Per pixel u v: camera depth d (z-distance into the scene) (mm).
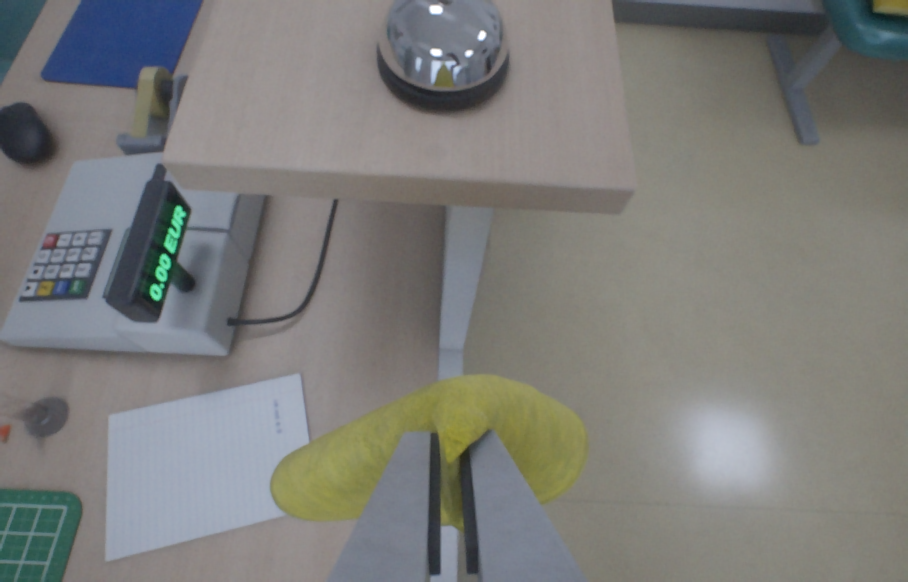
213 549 519
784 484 1296
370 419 155
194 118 306
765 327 1476
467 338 1419
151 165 640
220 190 316
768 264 1565
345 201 700
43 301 578
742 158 1735
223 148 298
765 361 1433
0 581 496
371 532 82
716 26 1990
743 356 1436
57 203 642
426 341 622
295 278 649
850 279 1557
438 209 702
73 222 622
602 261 1542
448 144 307
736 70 1910
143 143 658
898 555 1240
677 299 1500
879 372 1435
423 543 80
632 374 1398
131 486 534
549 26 354
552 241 1562
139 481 536
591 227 1590
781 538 1243
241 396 578
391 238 679
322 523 533
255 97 315
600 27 356
